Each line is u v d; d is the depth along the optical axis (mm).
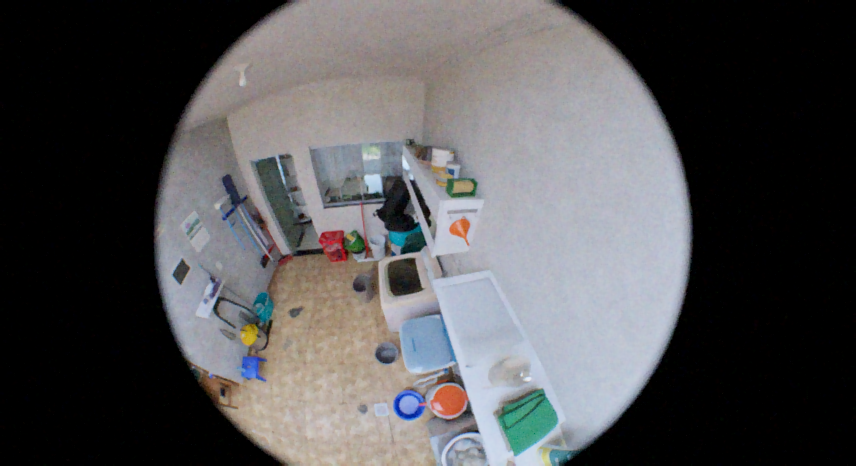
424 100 1856
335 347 1825
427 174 1199
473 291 815
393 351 1890
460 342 613
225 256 1388
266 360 1387
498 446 269
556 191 470
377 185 5868
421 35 573
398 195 2294
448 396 1092
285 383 1261
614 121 211
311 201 2401
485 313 720
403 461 801
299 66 752
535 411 312
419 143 2252
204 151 880
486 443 287
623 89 139
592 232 353
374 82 1584
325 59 769
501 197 783
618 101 172
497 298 785
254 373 1074
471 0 233
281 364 1440
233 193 1516
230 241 1514
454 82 1016
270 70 609
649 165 154
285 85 1107
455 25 438
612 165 259
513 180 680
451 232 1015
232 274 1479
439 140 1540
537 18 213
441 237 1056
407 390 1517
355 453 802
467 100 912
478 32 469
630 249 235
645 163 164
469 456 493
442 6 297
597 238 337
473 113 884
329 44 553
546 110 420
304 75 999
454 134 1197
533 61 372
